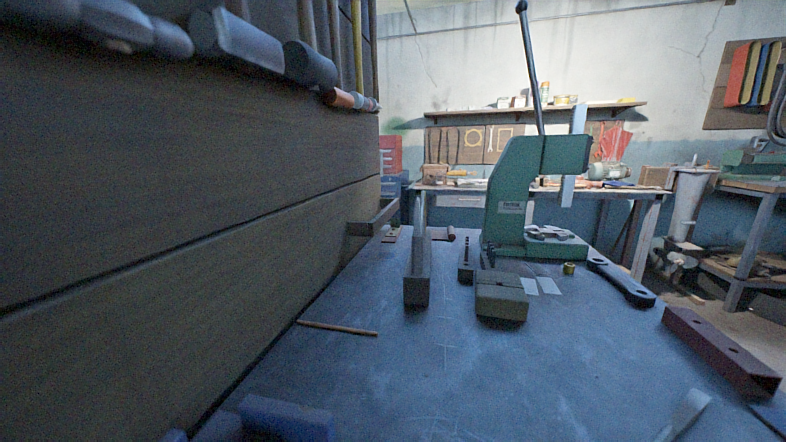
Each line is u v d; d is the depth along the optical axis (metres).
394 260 0.710
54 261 0.183
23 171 0.168
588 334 0.421
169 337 0.262
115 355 0.219
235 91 0.327
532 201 1.900
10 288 0.165
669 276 2.335
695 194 1.773
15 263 0.166
